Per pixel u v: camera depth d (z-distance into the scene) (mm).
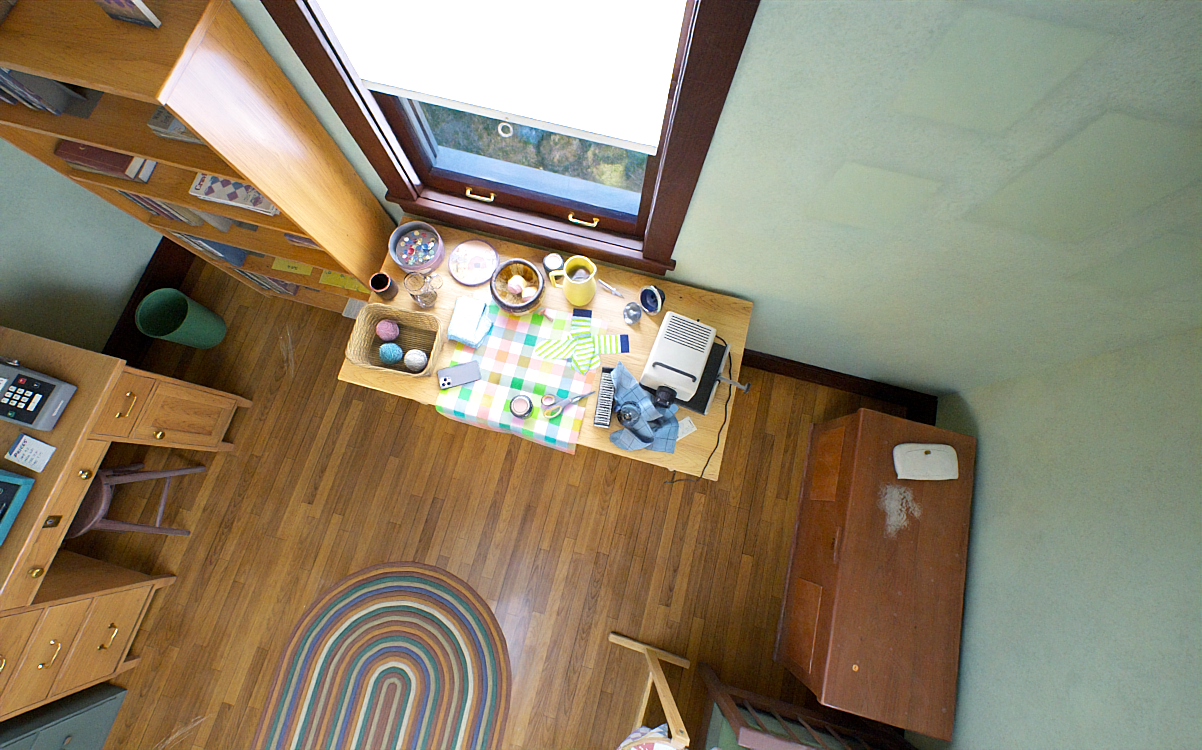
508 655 2190
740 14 810
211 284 2611
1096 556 1412
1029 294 1361
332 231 1603
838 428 2089
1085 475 1504
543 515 2335
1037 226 1113
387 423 2437
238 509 2338
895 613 1750
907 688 1693
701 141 1105
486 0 948
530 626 2220
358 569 2276
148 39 997
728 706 1731
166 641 2201
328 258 1831
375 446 2410
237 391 2474
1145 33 706
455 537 2310
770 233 1407
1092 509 1457
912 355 1932
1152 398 1373
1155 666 1210
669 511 2341
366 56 1174
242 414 2446
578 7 911
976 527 1867
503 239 1901
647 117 1125
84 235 2130
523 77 1108
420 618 2222
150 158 1283
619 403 1654
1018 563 1652
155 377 1901
